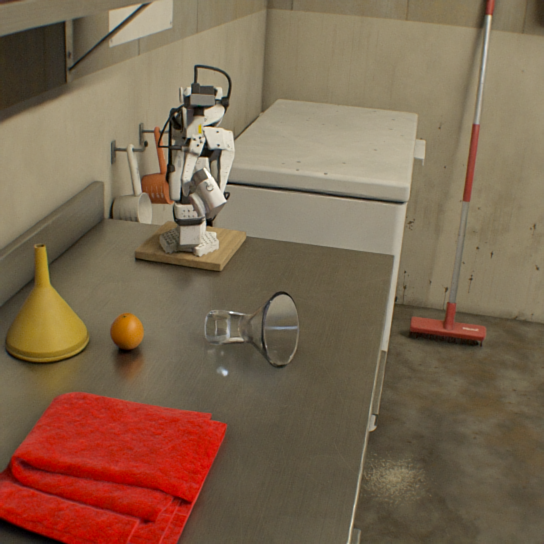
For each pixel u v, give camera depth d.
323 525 0.782
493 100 2.898
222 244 1.427
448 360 2.890
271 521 0.784
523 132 2.922
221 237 1.458
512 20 2.764
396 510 2.102
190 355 1.085
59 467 0.788
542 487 2.211
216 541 0.751
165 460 0.815
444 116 2.962
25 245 1.236
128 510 0.754
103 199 1.543
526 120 2.902
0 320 1.141
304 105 2.888
